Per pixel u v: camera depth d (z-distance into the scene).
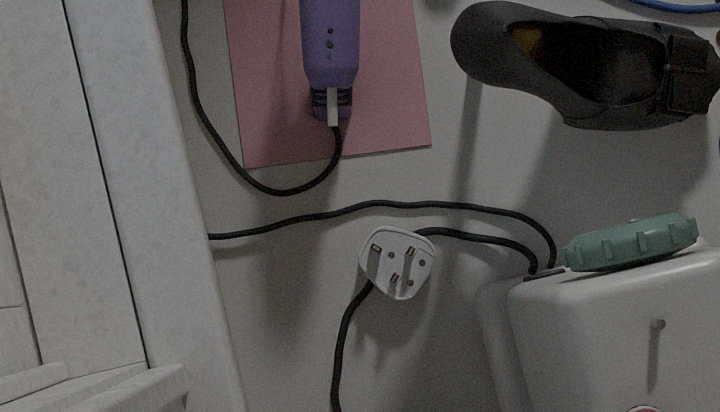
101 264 0.882
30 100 0.885
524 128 1.125
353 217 1.123
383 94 1.124
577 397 0.848
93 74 0.886
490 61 0.953
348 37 1.020
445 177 1.124
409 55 1.125
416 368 1.119
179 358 0.880
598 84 1.098
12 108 0.885
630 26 1.059
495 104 1.126
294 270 1.122
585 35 1.092
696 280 0.836
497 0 0.977
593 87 1.096
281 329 1.120
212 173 1.124
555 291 0.865
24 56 0.886
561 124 1.125
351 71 1.023
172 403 0.799
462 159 1.124
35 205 0.883
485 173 1.124
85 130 0.885
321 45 1.017
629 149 1.124
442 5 1.128
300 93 1.124
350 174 1.124
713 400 0.834
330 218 1.123
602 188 1.123
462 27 0.956
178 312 0.881
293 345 1.120
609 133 1.125
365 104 1.124
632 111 1.063
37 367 0.815
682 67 1.051
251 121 1.123
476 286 1.121
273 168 1.124
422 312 1.121
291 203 1.123
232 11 1.126
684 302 0.836
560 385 0.897
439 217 1.123
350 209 1.118
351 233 1.123
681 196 1.123
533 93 1.005
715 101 1.125
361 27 1.126
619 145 1.124
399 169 1.124
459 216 1.123
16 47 0.886
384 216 1.123
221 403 0.879
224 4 1.126
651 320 0.833
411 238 1.101
